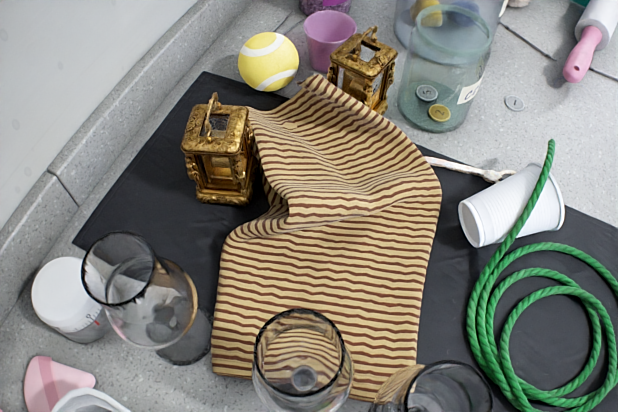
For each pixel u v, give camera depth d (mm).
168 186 478
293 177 437
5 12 303
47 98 386
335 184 445
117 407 301
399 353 393
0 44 312
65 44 379
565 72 545
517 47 605
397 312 411
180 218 461
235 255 427
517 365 397
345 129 502
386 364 389
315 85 455
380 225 455
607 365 395
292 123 510
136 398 375
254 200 473
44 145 405
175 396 378
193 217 462
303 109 518
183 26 514
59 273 361
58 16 357
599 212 479
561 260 448
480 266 444
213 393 381
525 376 392
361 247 443
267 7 626
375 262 435
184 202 470
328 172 461
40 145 400
